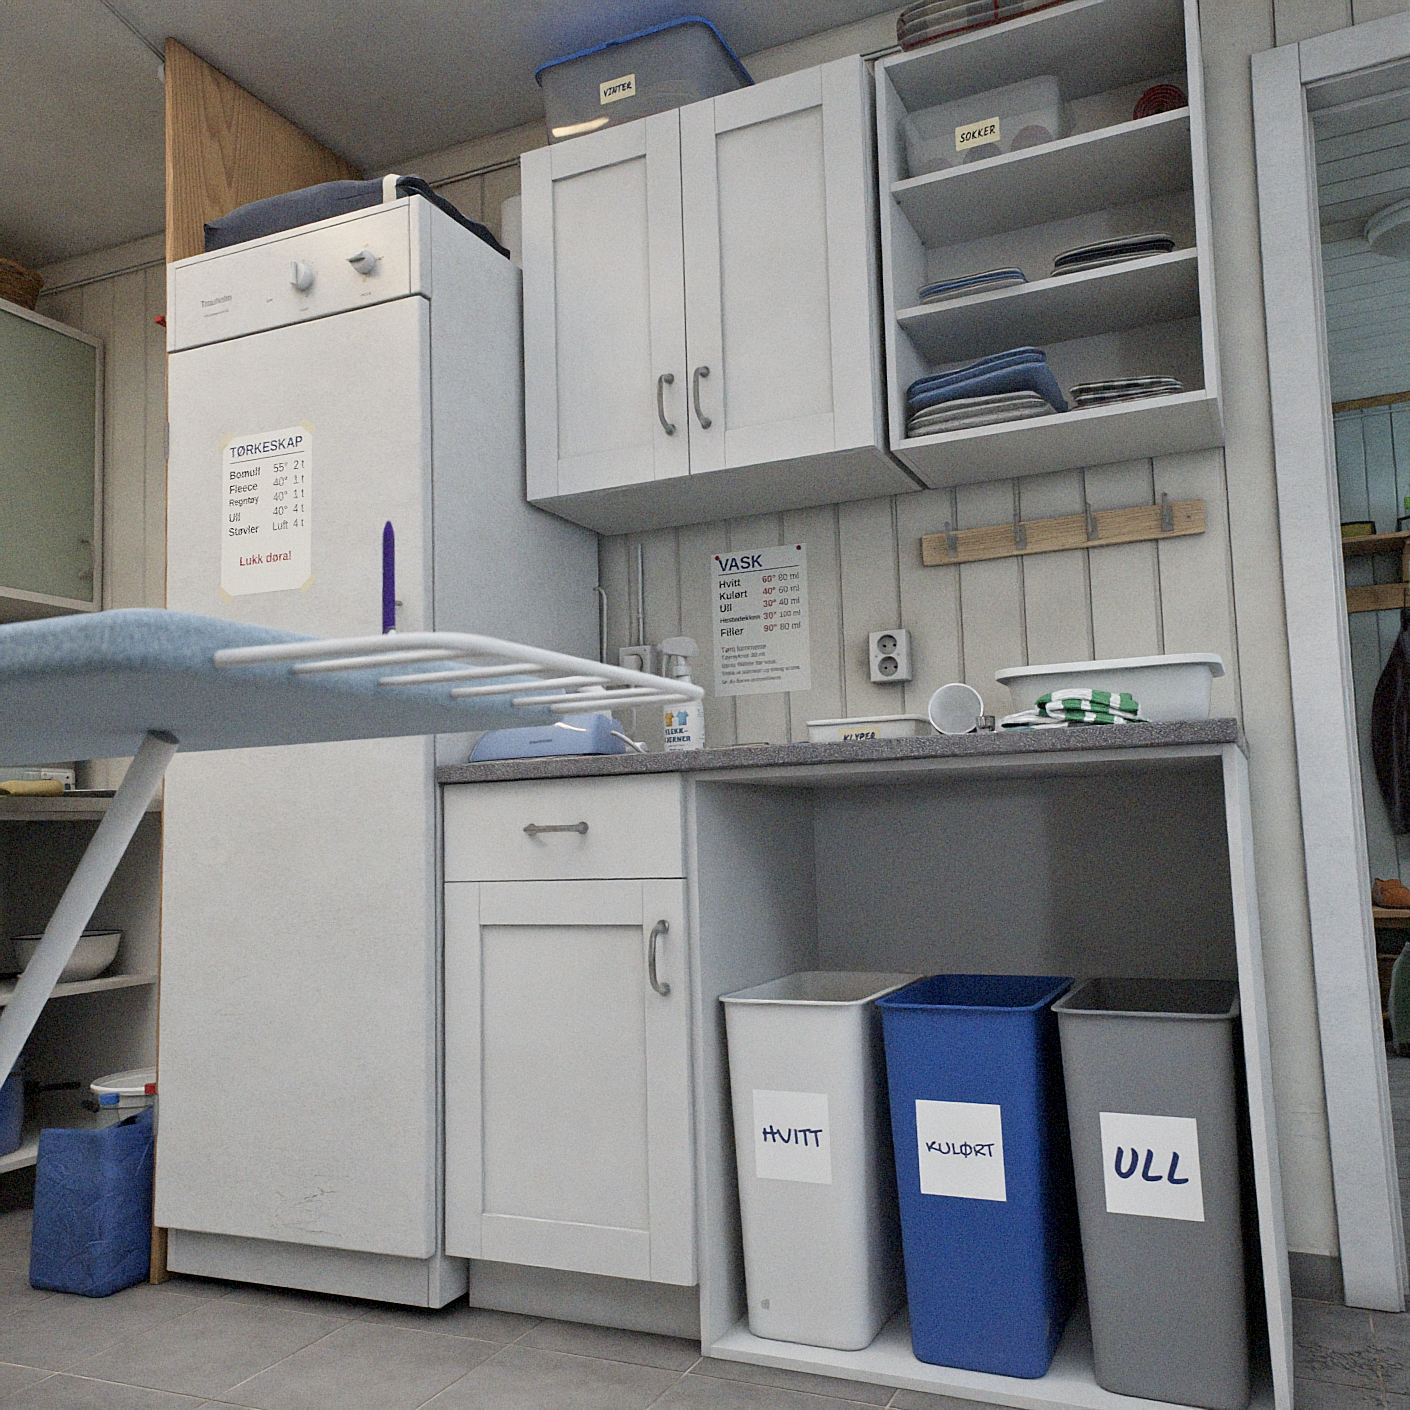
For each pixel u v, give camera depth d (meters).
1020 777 2.215
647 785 1.979
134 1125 2.316
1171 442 2.178
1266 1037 1.973
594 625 2.672
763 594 2.553
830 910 2.422
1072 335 2.295
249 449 2.327
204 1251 2.264
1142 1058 1.694
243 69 2.628
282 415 2.301
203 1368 1.913
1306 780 2.107
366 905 2.137
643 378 2.349
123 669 0.577
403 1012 2.088
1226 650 2.185
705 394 2.284
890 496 2.460
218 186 2.602
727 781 2.033
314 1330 2.041
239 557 2.317
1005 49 2.194
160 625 0.576
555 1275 2.055
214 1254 2.254
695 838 1.957
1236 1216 1.654
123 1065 3.147
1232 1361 1.640
